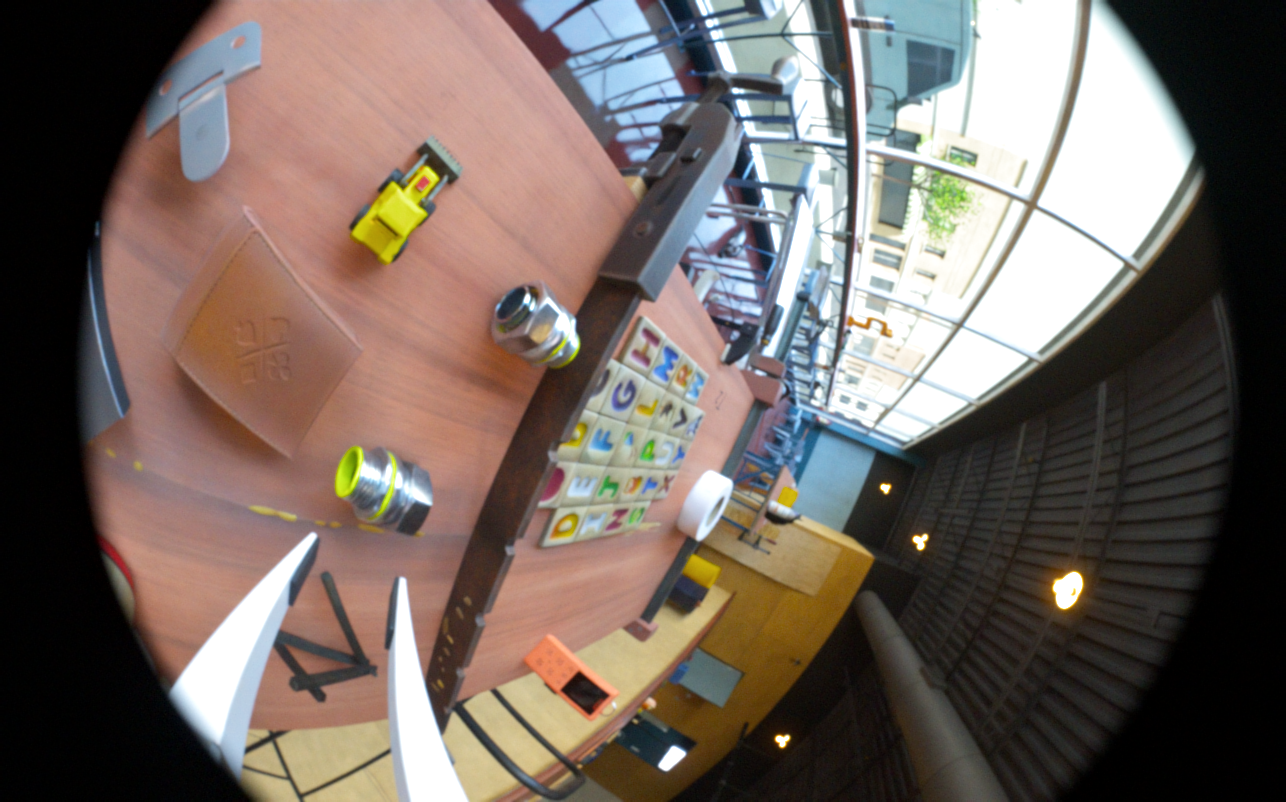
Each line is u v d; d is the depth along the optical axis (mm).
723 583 5569
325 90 62
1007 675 968
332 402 130
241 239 52
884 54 2483
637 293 252
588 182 230
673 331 410
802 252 1420
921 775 541
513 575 308
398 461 154
